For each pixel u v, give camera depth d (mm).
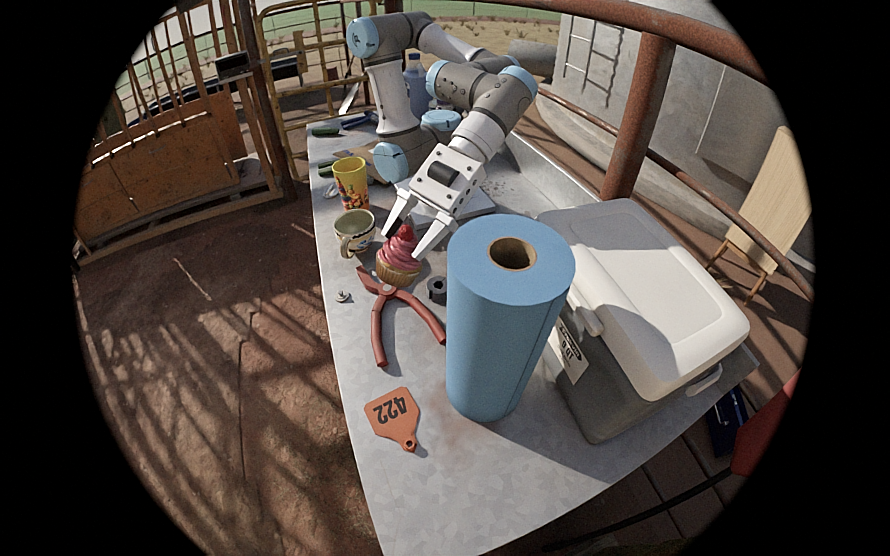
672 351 287
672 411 433
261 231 2156
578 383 419
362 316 581
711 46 354
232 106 2463
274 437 1186
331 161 969
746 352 389
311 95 4561
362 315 583
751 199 1418
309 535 927
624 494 1011
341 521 979
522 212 804
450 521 349
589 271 369
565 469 390
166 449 1063
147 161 1888
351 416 450
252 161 2746
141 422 1125
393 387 485
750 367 382
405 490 378
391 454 412
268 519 948
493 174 938
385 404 463
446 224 399
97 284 1780
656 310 329
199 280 1818
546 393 474
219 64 1572
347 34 501
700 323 312
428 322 557
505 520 347
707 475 579
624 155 617
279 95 1878
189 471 1016
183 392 1282
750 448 426
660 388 272
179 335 1517
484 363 321
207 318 1611
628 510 962
